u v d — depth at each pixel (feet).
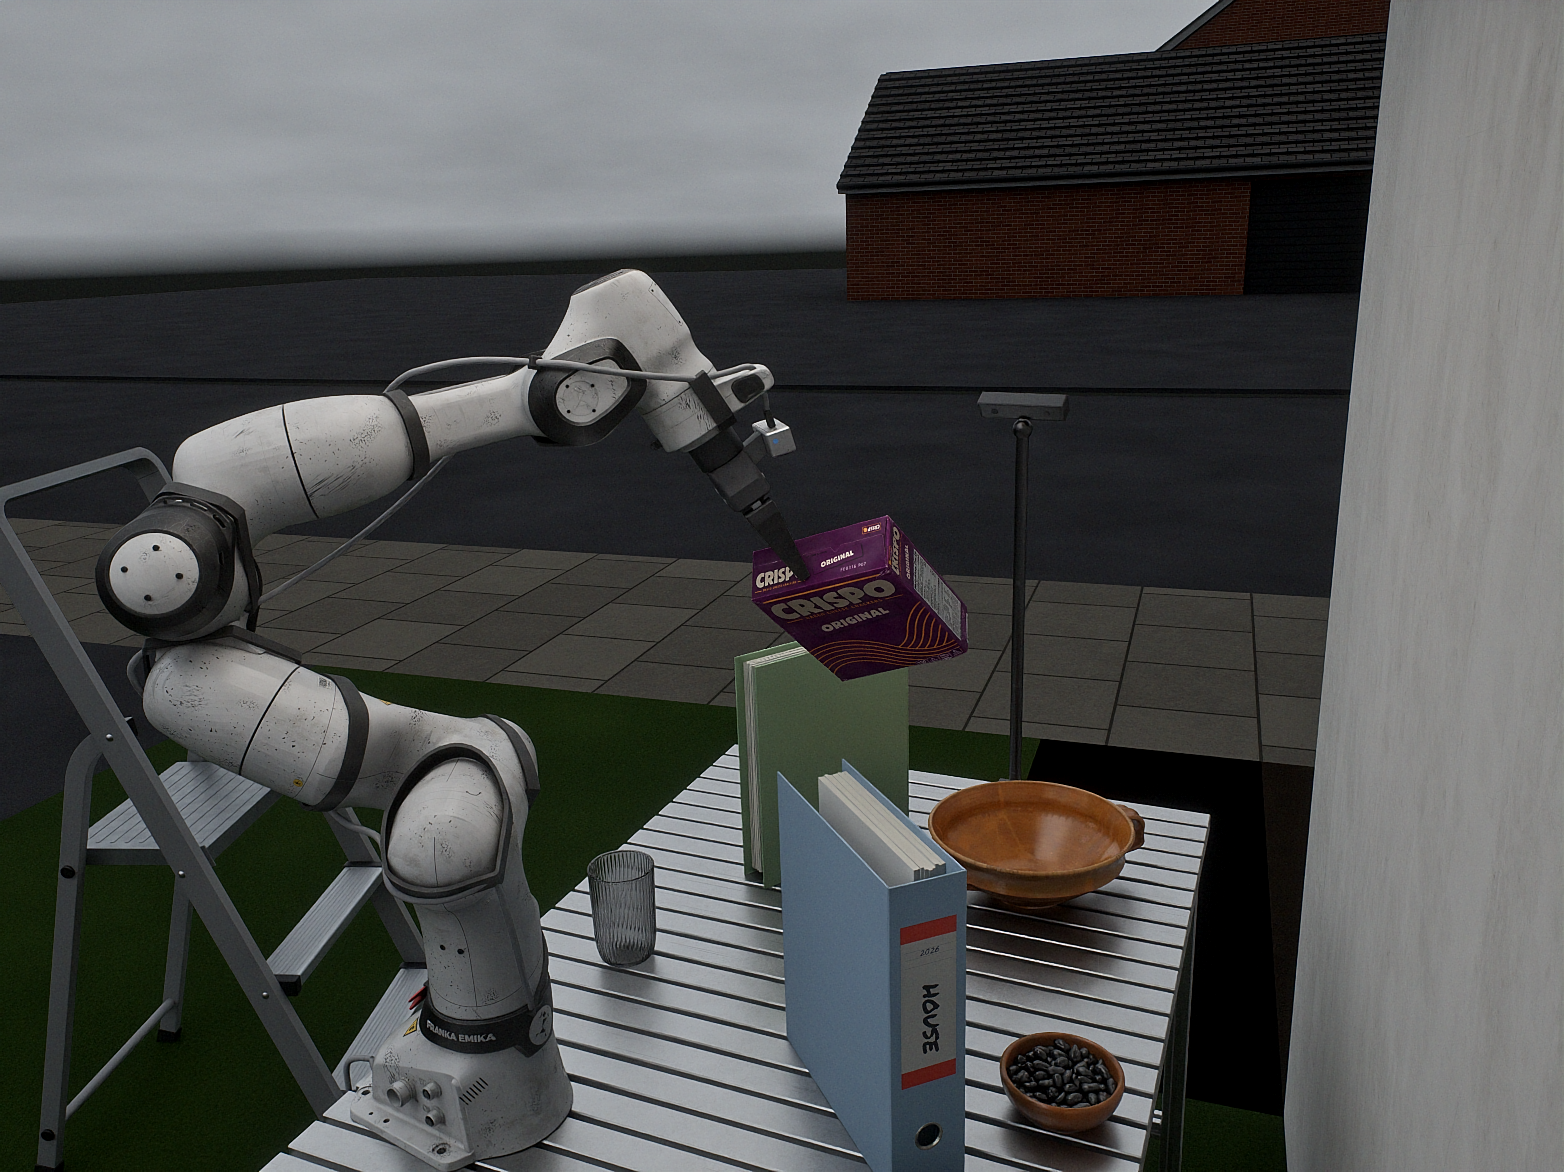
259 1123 7.630
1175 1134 6.324
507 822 3.510
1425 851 3.473
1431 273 4.018
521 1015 3.844
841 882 3.687
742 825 5.435
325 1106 6.879
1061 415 5.526
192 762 7.794
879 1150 3.685
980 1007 4.529
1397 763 4.037
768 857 5.352
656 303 3.870
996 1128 3.928
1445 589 3.423
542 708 14.105
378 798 3.807
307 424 3.630
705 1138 3.927
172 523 3.396
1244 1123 7.348
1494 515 2.898
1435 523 3.639
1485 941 2.730
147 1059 8.271
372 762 3.666
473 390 4.112
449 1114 3.883
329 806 3.657
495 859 3.462
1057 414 5.529
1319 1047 5.751
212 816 7.048
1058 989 4.625
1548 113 2.668
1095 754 12.410
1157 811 5.968
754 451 4.102
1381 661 4.534
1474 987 2.806
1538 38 2.810
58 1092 7.084
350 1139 3.982
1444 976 3.129
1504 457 2.838
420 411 4.003
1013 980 4.690
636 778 12.213
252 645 3.671
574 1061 4.311
